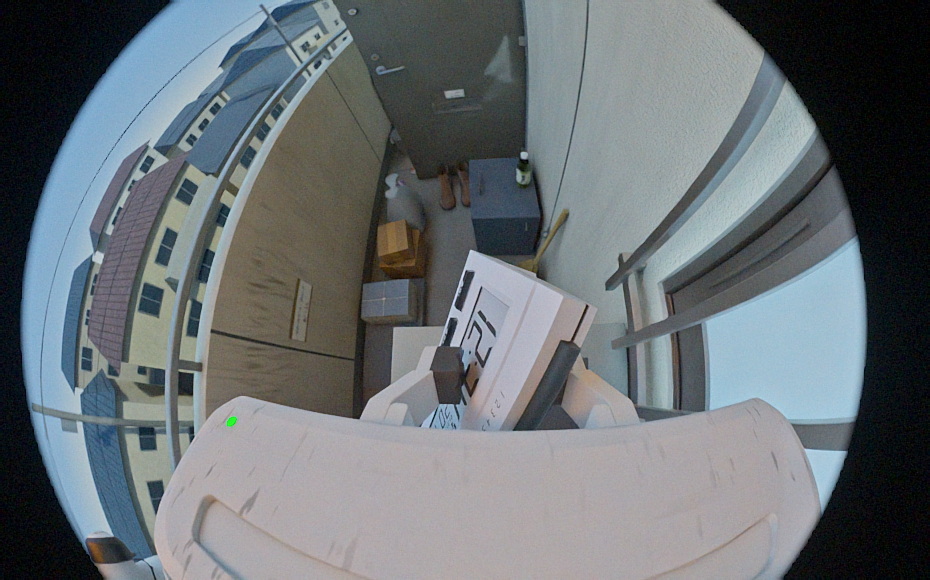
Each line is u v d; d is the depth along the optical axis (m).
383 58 0.801
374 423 0.063
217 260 0.645
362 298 1.442
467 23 0.603
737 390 0.158
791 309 0.078
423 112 1.183
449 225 1.666
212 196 0.556
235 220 0.666
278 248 0.877
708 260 0.195
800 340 0.065
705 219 0.178
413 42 0.717
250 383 0.737
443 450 0.053
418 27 0.630
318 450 0.055
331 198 1.204
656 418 0.229
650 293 0.335
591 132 0.438
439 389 0.096
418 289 1.546
